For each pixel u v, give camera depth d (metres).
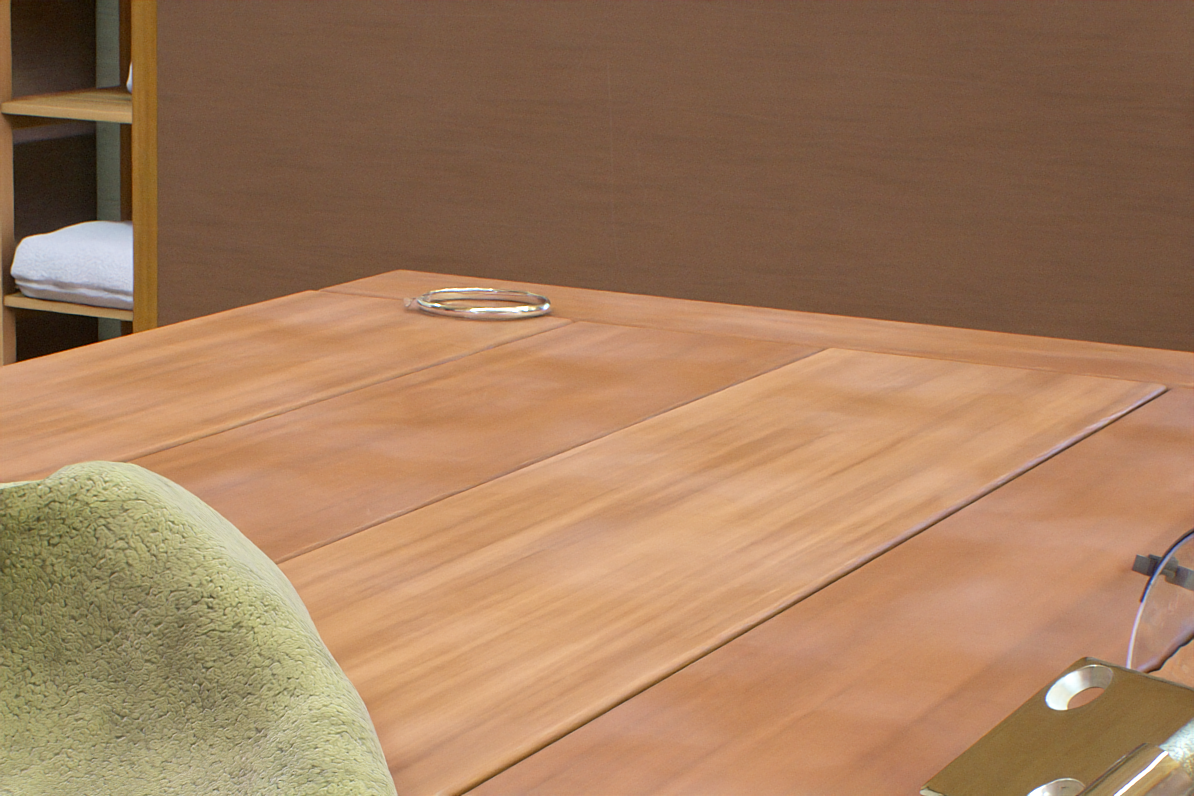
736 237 1.833
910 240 1.792
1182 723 0.425
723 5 1.799
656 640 0.537
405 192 1.909
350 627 0.541
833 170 1.799
